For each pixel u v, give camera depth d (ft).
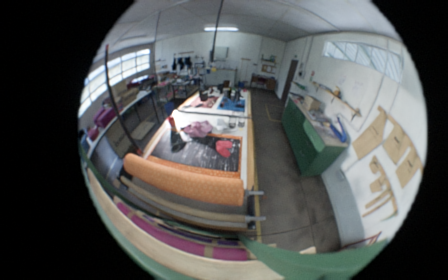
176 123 3.527
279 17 5.509
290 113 8.379
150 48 10.452
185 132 3.258
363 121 3.459
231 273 0.315
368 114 3.161
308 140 5.686
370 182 2.492
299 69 10.491
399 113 1.244
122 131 3.736
